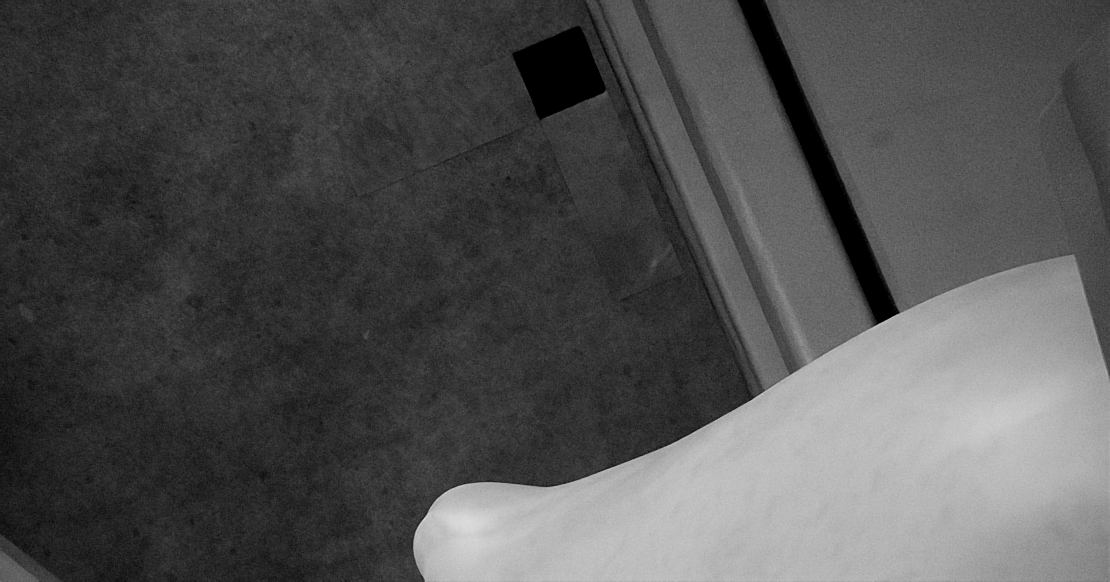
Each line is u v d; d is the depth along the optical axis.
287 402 1.243
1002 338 0.171
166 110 1.266
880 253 0.320
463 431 1.232
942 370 0.171
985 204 0.319
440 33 1.256
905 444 0.168
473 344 1.236
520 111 1.247
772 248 0.321
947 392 0.169
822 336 0.319
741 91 0.324
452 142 1.249
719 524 0.177
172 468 1.245
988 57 0.321
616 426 1.225
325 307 1.246
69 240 1.264
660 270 1.231
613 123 1.241
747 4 0.346
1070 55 0.320
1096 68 0.160
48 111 1.273
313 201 1.253
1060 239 0.317
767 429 0.180
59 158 1.269
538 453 1.227
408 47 1.257
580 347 1.231
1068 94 0.163
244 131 1.261
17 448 1.254
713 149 0.324
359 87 1.257
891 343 0.178
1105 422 0.162
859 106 0.322
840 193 0.334
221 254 1.255
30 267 1.264
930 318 0.178
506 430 1.230
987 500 0.162
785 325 0.321
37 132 1.272
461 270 1.241
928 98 0.321
